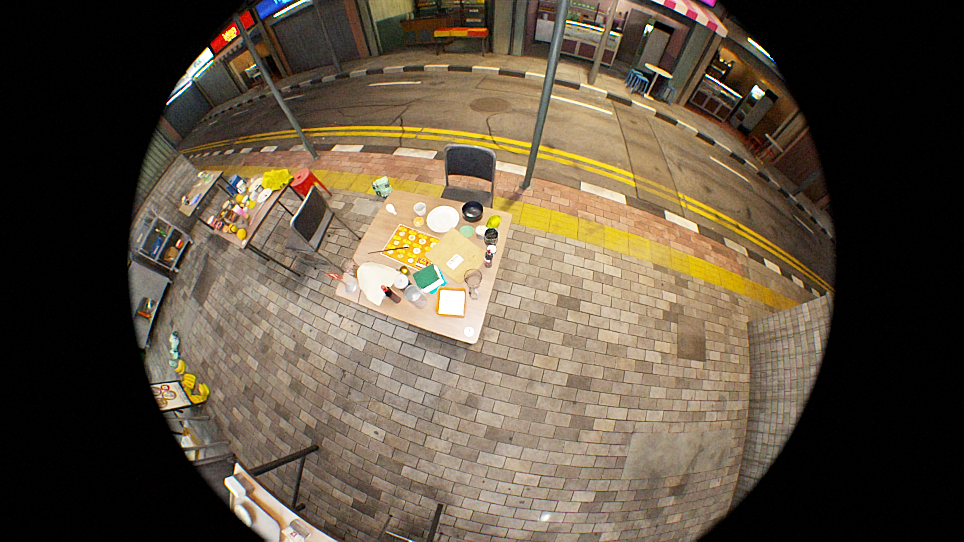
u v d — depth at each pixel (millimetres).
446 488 1140
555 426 1353
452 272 1074
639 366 1519
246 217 1248
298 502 917
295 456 934
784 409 748
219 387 1258
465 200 1631
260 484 511
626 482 1087
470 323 974
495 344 1636
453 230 1153
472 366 1562
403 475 1171
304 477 1046
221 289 1745
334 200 2277
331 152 2715
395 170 2455
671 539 705
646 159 2696
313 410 1332
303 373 1460
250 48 1021
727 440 1073
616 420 1341
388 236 1169
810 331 746
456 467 1221
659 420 1296
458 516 1032
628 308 1743
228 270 1862
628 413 1355
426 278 1023
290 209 2246
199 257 1942
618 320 1702
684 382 1414
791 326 981
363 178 2418
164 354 1232
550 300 1785
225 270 1860
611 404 1400
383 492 1089
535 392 1473
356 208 2206
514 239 2037
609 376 1501
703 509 780
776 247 2097
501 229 1188
